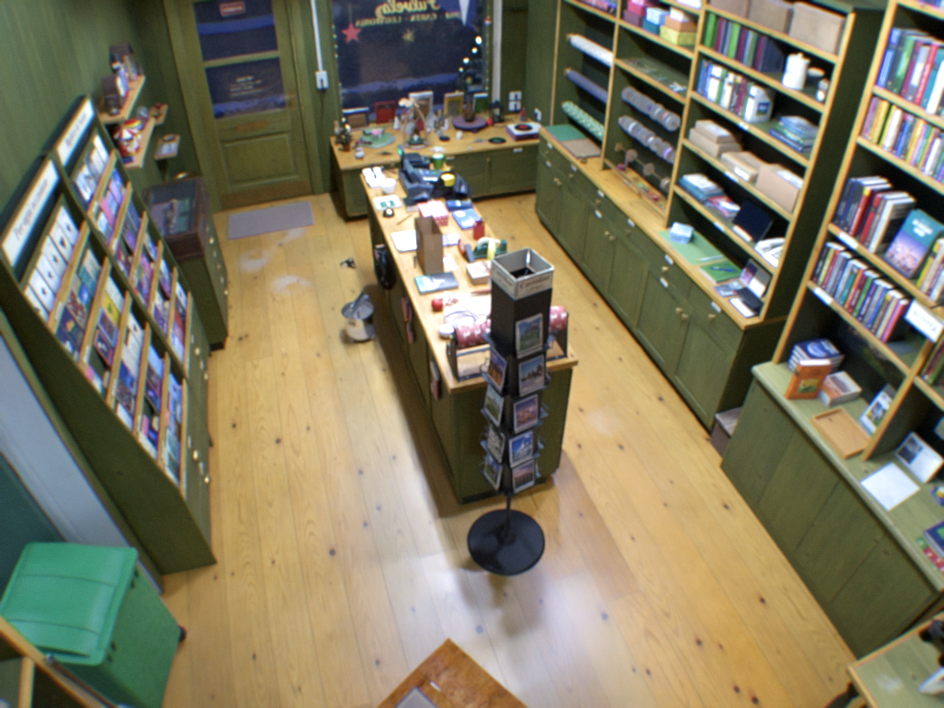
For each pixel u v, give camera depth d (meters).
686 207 3.827
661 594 2.990
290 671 2.679
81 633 1.963
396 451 3.683
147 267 3.339
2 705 0.995
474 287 3.338
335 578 3.051
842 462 2.586
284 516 3.323
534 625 2.877
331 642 2.795
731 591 2.989
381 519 3.324
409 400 4.002
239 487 3.461
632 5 3.664
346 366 4.240
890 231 2.306
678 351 3.848
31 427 2.096
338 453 3.666
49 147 2.476
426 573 3.084
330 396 4.022
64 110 2.754
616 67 4.013
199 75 5.084
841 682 2.595
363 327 4.483
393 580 3.051
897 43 1.984
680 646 2.781
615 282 4.483
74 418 2.261
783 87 2.640
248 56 5.135
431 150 5.556
